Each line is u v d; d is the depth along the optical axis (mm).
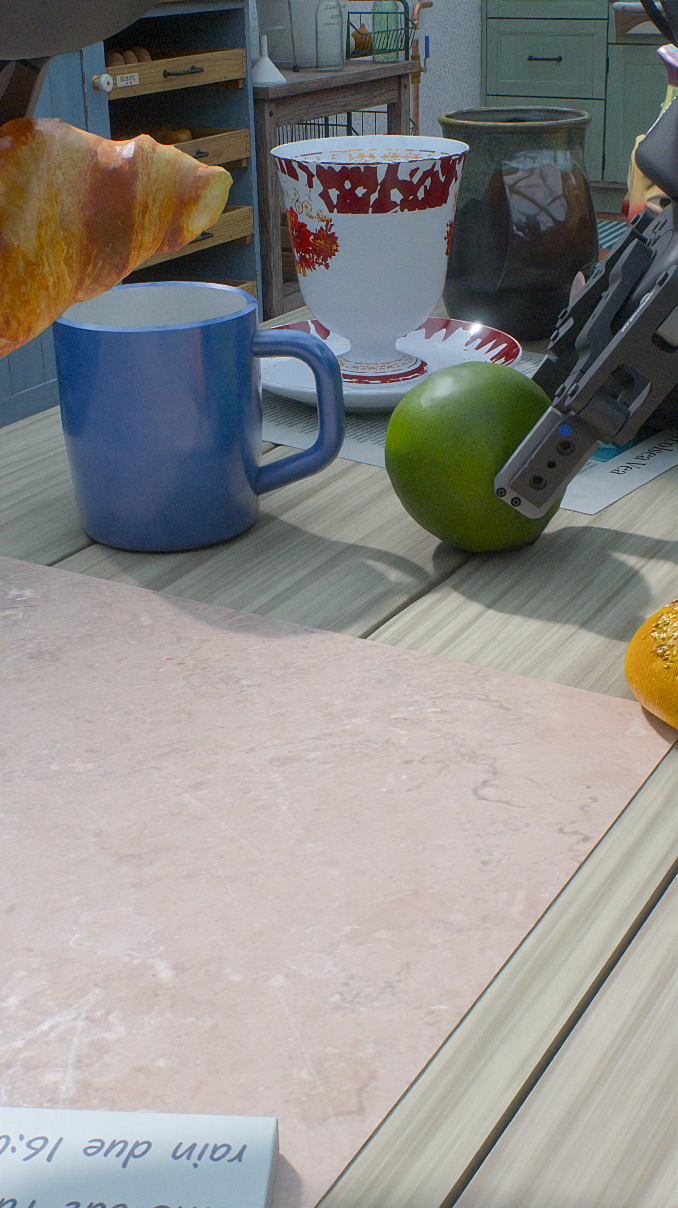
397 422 577
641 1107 317
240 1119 303
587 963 362
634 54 5208
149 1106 320
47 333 2951
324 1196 297
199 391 577
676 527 618
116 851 410
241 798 434
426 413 563
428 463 562
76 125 2907
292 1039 339
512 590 565
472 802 429
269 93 3425
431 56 5182
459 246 875
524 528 577
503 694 488
